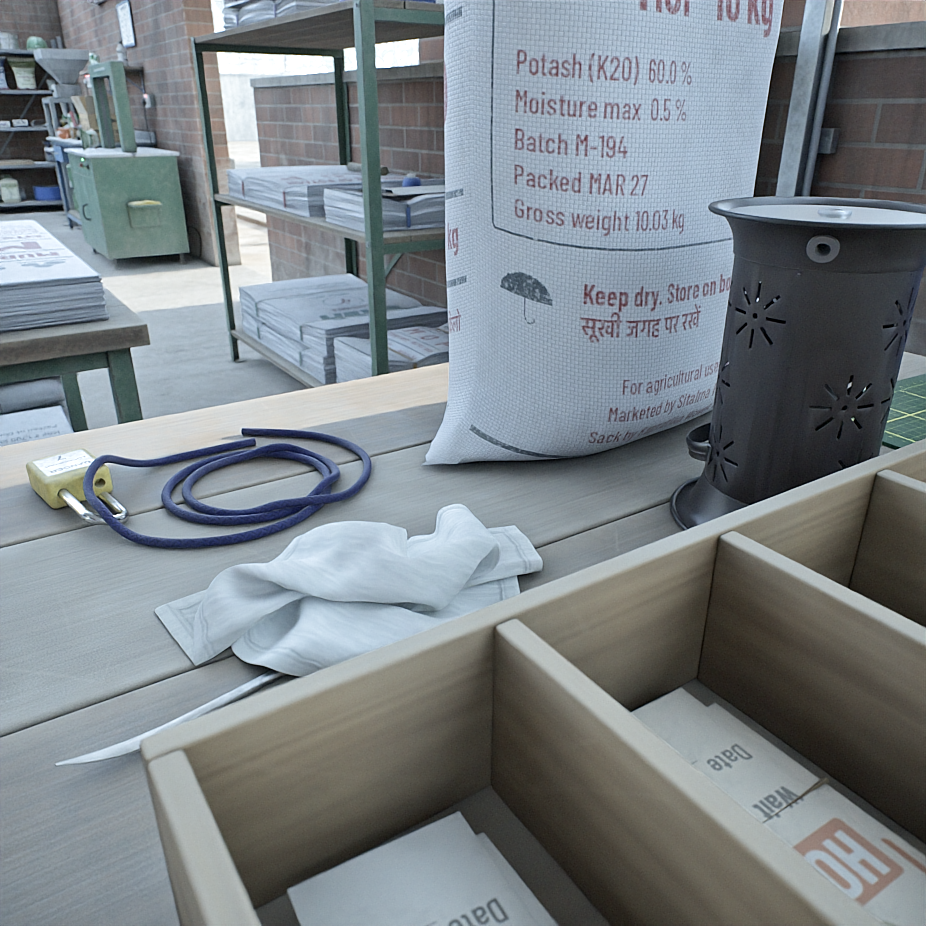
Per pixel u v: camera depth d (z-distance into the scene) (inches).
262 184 118.44
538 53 17.02
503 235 19.11
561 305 19.31
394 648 9.13
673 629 11.90
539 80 17.25
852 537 14.12
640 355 20.14
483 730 10.23
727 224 20.77
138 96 262.73
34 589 15.78
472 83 18.14
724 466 17.37
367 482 20.36
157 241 229.23
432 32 105.91
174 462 21.48
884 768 10.16
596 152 17.79
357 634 13.62
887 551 13.87
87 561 16.77
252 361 145.60
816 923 6.25
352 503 19.27
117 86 212.81
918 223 14.84
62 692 13.00
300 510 18.81
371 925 8.23
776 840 6.78
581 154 17.79
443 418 22.96
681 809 7.35
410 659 9.04
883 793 10.26
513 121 17.82
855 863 8.93
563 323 19.49
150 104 246.81
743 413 16.56
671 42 17.61
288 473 20.85
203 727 7.95
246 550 17.20
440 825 9.38
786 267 14.93
